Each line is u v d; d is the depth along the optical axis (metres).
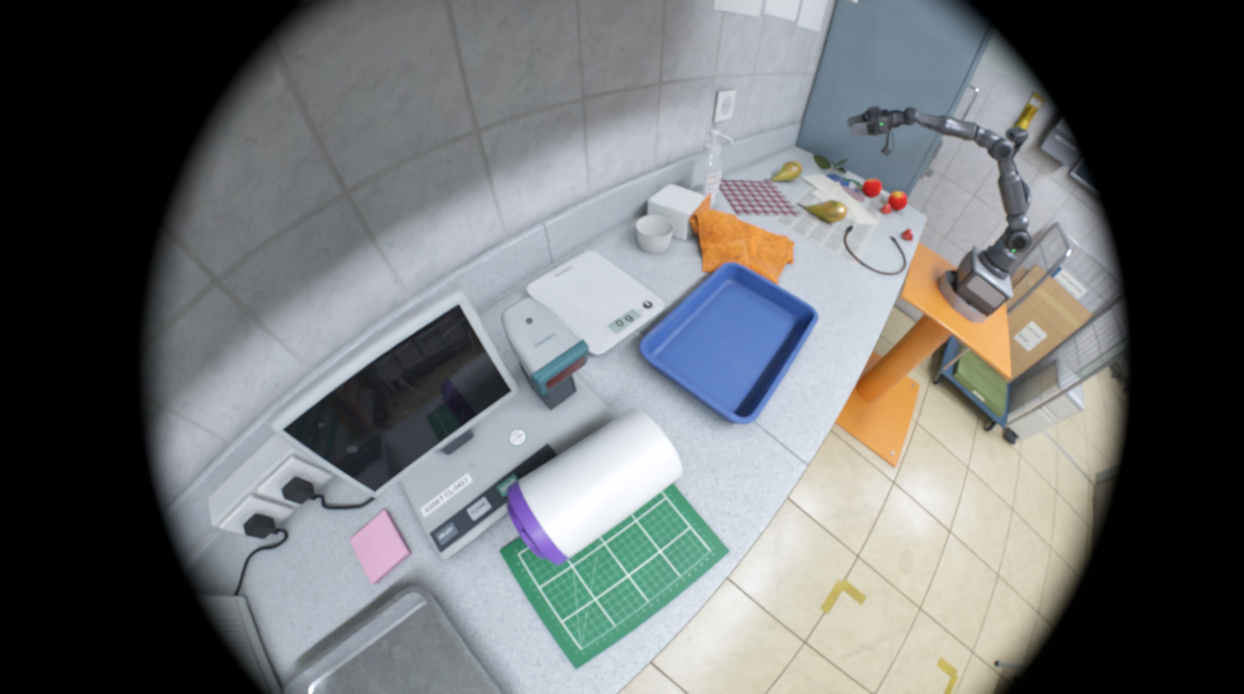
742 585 1.081
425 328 0.266
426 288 0.492
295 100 0.204
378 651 0.284
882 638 0.916
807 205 0.824
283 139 0.219
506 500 0.394
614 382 0.518
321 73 0.206
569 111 0.476
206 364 0.258
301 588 0.309
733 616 1.018
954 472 1.285
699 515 0.408
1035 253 1.044
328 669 0.253
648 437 0.356
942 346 1.743
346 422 0.247
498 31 0.309
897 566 1.072
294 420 0.208
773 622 0.998
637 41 0.452
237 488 0.283
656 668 0.919
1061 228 0.809
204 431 0.283
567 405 0.471
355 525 0.373
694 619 1.017
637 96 0.544
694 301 0.577
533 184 0.530
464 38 0.289
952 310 0.896
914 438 1.398
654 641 0.325
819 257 0.715
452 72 0.312
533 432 0.447
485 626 0.324
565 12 0.342
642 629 0.333
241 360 0.300
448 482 0.401
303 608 0.294
